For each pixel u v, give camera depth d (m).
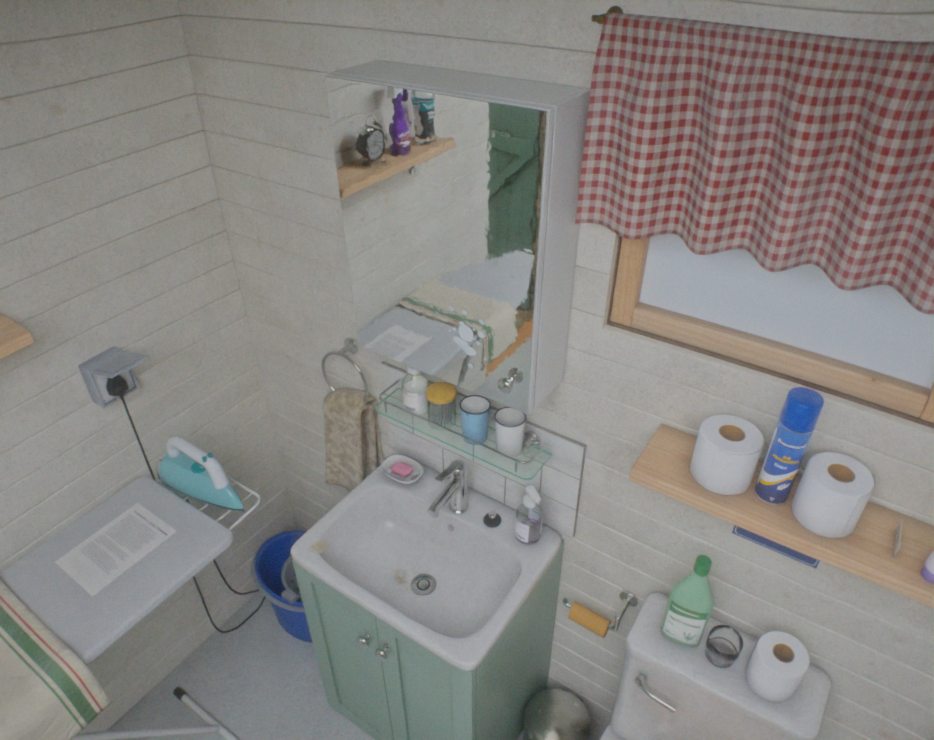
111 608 1.447
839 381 1.106
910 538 1.071
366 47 1.289
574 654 1.912
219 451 2.118
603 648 1.820
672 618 1.401
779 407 1.162
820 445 1.152
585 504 1.572
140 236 1.653
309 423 2.137
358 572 1.733
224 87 1.579
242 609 2.463
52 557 1.560
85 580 1.507
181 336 1.855
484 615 1.623
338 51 1.332
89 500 1.772
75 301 1.565
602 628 1.633
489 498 1.756
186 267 1.796
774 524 1.105
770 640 1.329
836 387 1.114
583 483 1.541
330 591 1.612
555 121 0.998
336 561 1.727
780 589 1.360
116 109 1.493
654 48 0.929
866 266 0.910
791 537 1.085
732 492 1.155
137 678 2.128
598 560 1.646
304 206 1.625
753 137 0.935
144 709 2.144
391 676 1.654
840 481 1.047
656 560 1.528
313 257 1.703
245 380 2.111
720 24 0.874
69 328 1.574
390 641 1.553
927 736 1.324
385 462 1.843
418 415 1.570
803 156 0.874
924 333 1.014
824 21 0.846
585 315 1.302
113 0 1.402
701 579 1.318
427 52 1.217
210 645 2.342
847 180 0.901
